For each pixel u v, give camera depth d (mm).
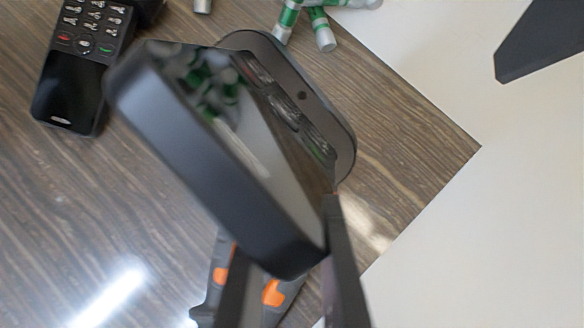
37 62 328
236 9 326
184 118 72
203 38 323
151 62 72
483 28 313
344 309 63
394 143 296
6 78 327
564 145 291
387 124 299
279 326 275
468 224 284
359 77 308
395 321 274
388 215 286
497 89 302
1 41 334
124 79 73
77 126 300
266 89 145
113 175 304
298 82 173
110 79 75
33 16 337
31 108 305
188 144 73
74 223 299
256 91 128
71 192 303
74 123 301
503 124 297
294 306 277
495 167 291
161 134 73
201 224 293
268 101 131
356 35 318
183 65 85
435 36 314
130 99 73
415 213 285
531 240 279
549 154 290
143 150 307
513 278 275
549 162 289
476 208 286
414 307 275
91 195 302
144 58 72
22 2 340
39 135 315
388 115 301
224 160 73
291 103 167
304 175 106
